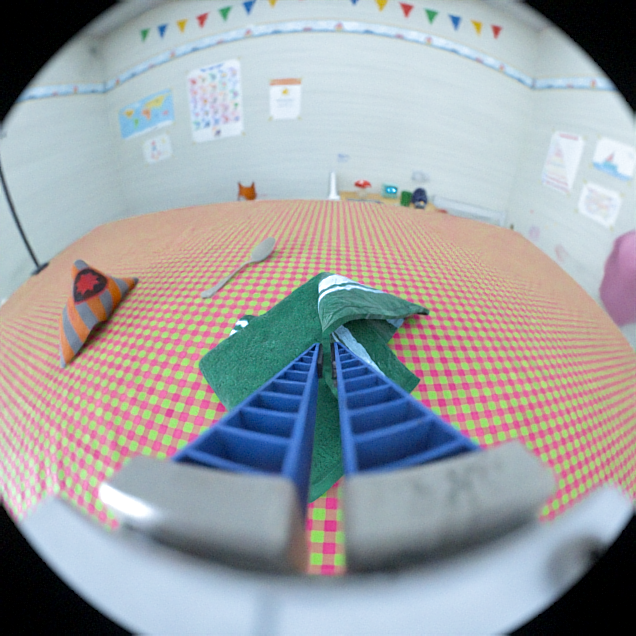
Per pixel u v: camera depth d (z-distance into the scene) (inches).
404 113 43.19
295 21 26.25
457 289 10.62
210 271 11.38
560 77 16.22
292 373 3.12
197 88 37.66
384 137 48.58
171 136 46.60
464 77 32.27
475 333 8.26
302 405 2.07
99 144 38.38
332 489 4.39
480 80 31.49
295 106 43.88
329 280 6.83
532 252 16.61
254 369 5.76
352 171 56.06
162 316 8.66
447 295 10.18
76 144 30.01
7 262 19.24
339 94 41.32
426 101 39.77
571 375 6.17
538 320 8.92
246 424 2.05
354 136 49.17
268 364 5.93
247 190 50.93
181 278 10.92
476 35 21.61
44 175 23.79
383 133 47.84
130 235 17.28
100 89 27.46
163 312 8.86
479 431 5.22
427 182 55.55
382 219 18.12
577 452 3.77
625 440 3.05
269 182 58.97
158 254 13.35
